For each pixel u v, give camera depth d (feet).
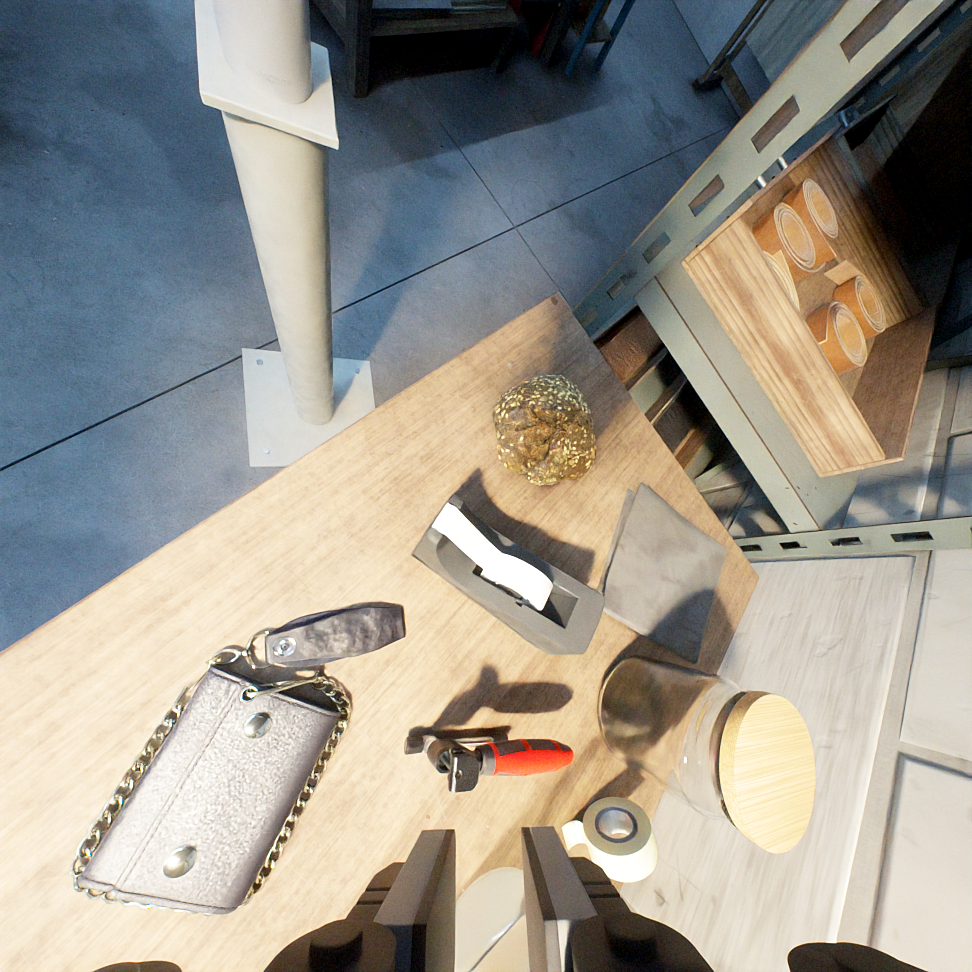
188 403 3.450
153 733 0.628
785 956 0.722
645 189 7.548
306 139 1.382
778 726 0.758
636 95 8.057
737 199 1.503
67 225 3.288
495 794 0.877
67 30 3.554
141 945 0.590
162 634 0.667
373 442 0.898
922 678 0.912
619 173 7.239
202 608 0.698
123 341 3.318
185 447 3.380
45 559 2.862
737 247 1.106
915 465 1.427
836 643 1.111
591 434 1.092
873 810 0.796
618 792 1.026
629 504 1.228
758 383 1.314
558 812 0.939
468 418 1.028
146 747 0.622
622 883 0.982
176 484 3.303
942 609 0.997
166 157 3.739
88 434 3.102
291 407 3.797
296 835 0.700
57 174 3.322
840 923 0.710
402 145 5.058
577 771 0.983
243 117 1.253
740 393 1.249
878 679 0.970
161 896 0.576
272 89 1.244
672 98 8.769
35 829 0.563
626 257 1.164
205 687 0.653
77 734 0.600
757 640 1.297
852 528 1.241
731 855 0.894
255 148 1.378
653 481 1.317
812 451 1.346
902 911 0.671
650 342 2.458
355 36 4.298
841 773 0.875
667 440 2.398
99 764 0.605
